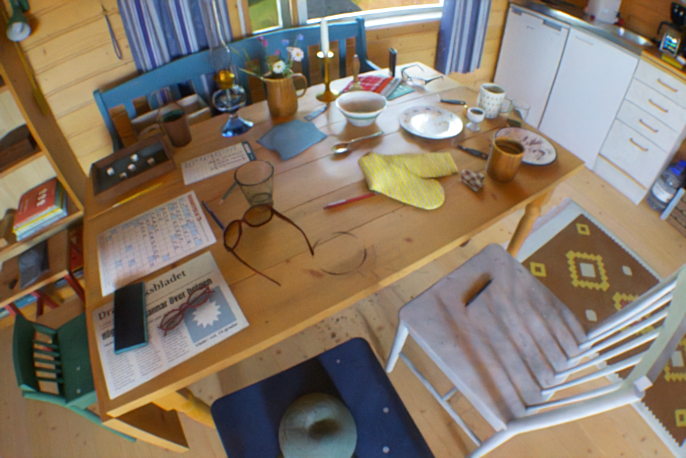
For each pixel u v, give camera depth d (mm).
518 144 773
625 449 914
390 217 736
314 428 636
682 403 968
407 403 1146
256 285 630
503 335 834
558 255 1548
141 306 586
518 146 775
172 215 759
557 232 1648
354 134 956
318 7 3262
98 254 685
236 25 1340
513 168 761
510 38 2096
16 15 738
